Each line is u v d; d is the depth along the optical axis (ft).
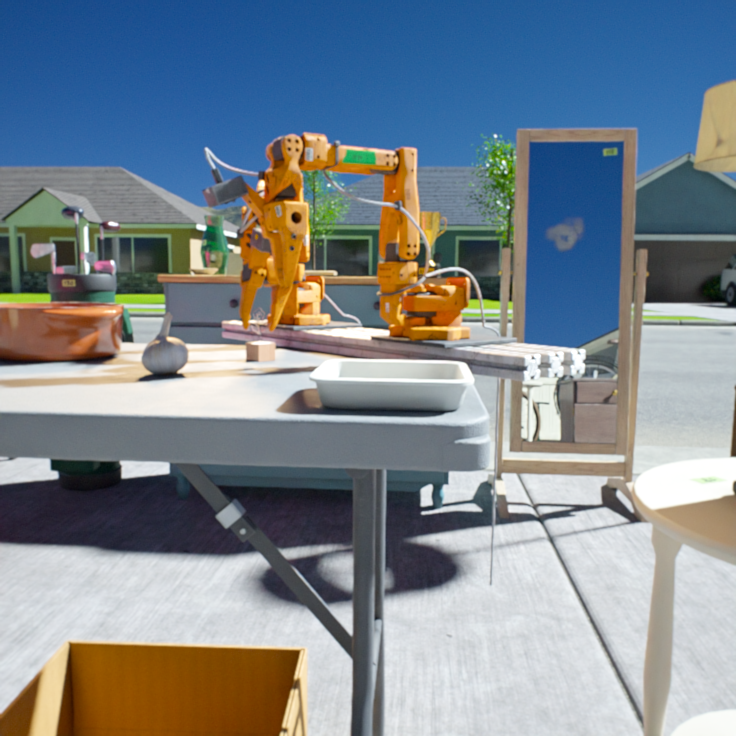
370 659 2.610
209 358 3.322
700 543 2.527
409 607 6.012
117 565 6.812
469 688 4.835
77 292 8.785
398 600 6.140
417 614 5.889
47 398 2.209
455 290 3.168
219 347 3.836
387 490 8.530
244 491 9.195
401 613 5.903
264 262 3.179
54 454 2.012
